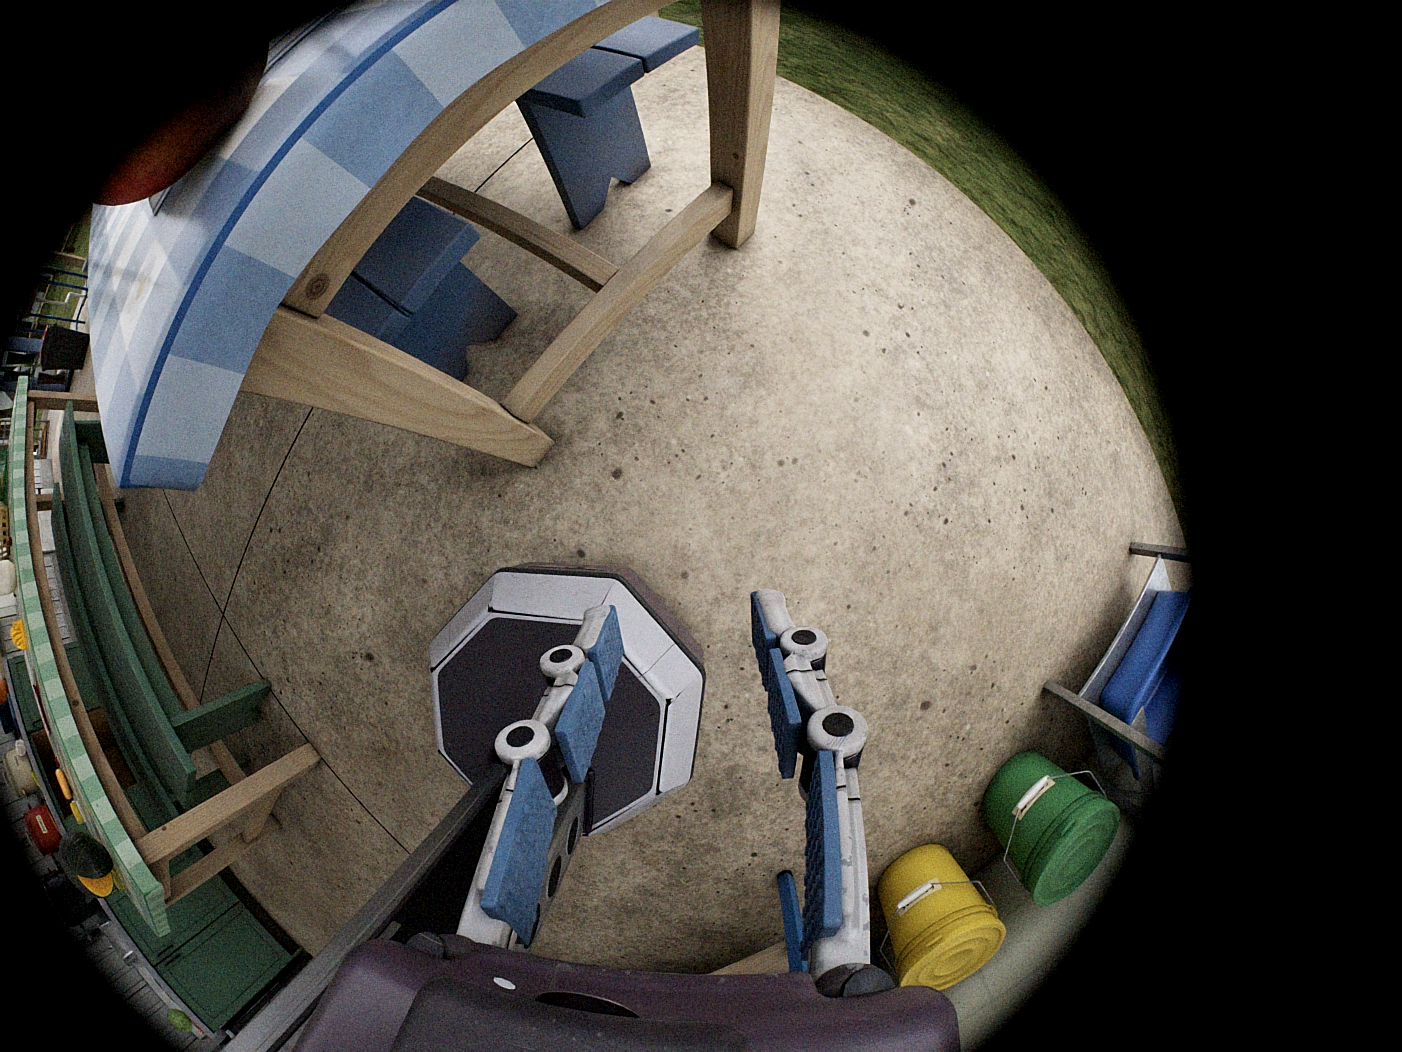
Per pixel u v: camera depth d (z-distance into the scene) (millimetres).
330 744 1149
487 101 187
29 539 644
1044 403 524
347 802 1176
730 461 757
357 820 1179
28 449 719
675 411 770
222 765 1113
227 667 1276
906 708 714
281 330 231
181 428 164
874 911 771
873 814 755
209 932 1263
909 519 673
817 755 86
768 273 674
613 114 492
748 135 365
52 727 530
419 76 102
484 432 594
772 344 699
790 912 693
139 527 1431
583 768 124
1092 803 347
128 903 995
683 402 763
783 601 150
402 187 218
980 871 664
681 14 539
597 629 162
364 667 1055
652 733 597
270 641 1165
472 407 520
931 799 710
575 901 994
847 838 64
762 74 254
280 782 995
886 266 595
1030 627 604
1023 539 592
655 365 766
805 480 723
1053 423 523
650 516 811
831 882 57
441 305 642
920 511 664
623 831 921
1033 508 574
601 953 1008
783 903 734
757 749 813
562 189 622
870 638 724
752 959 654
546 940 1052
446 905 356
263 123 93
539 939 1059
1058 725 585
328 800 1207
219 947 1241
